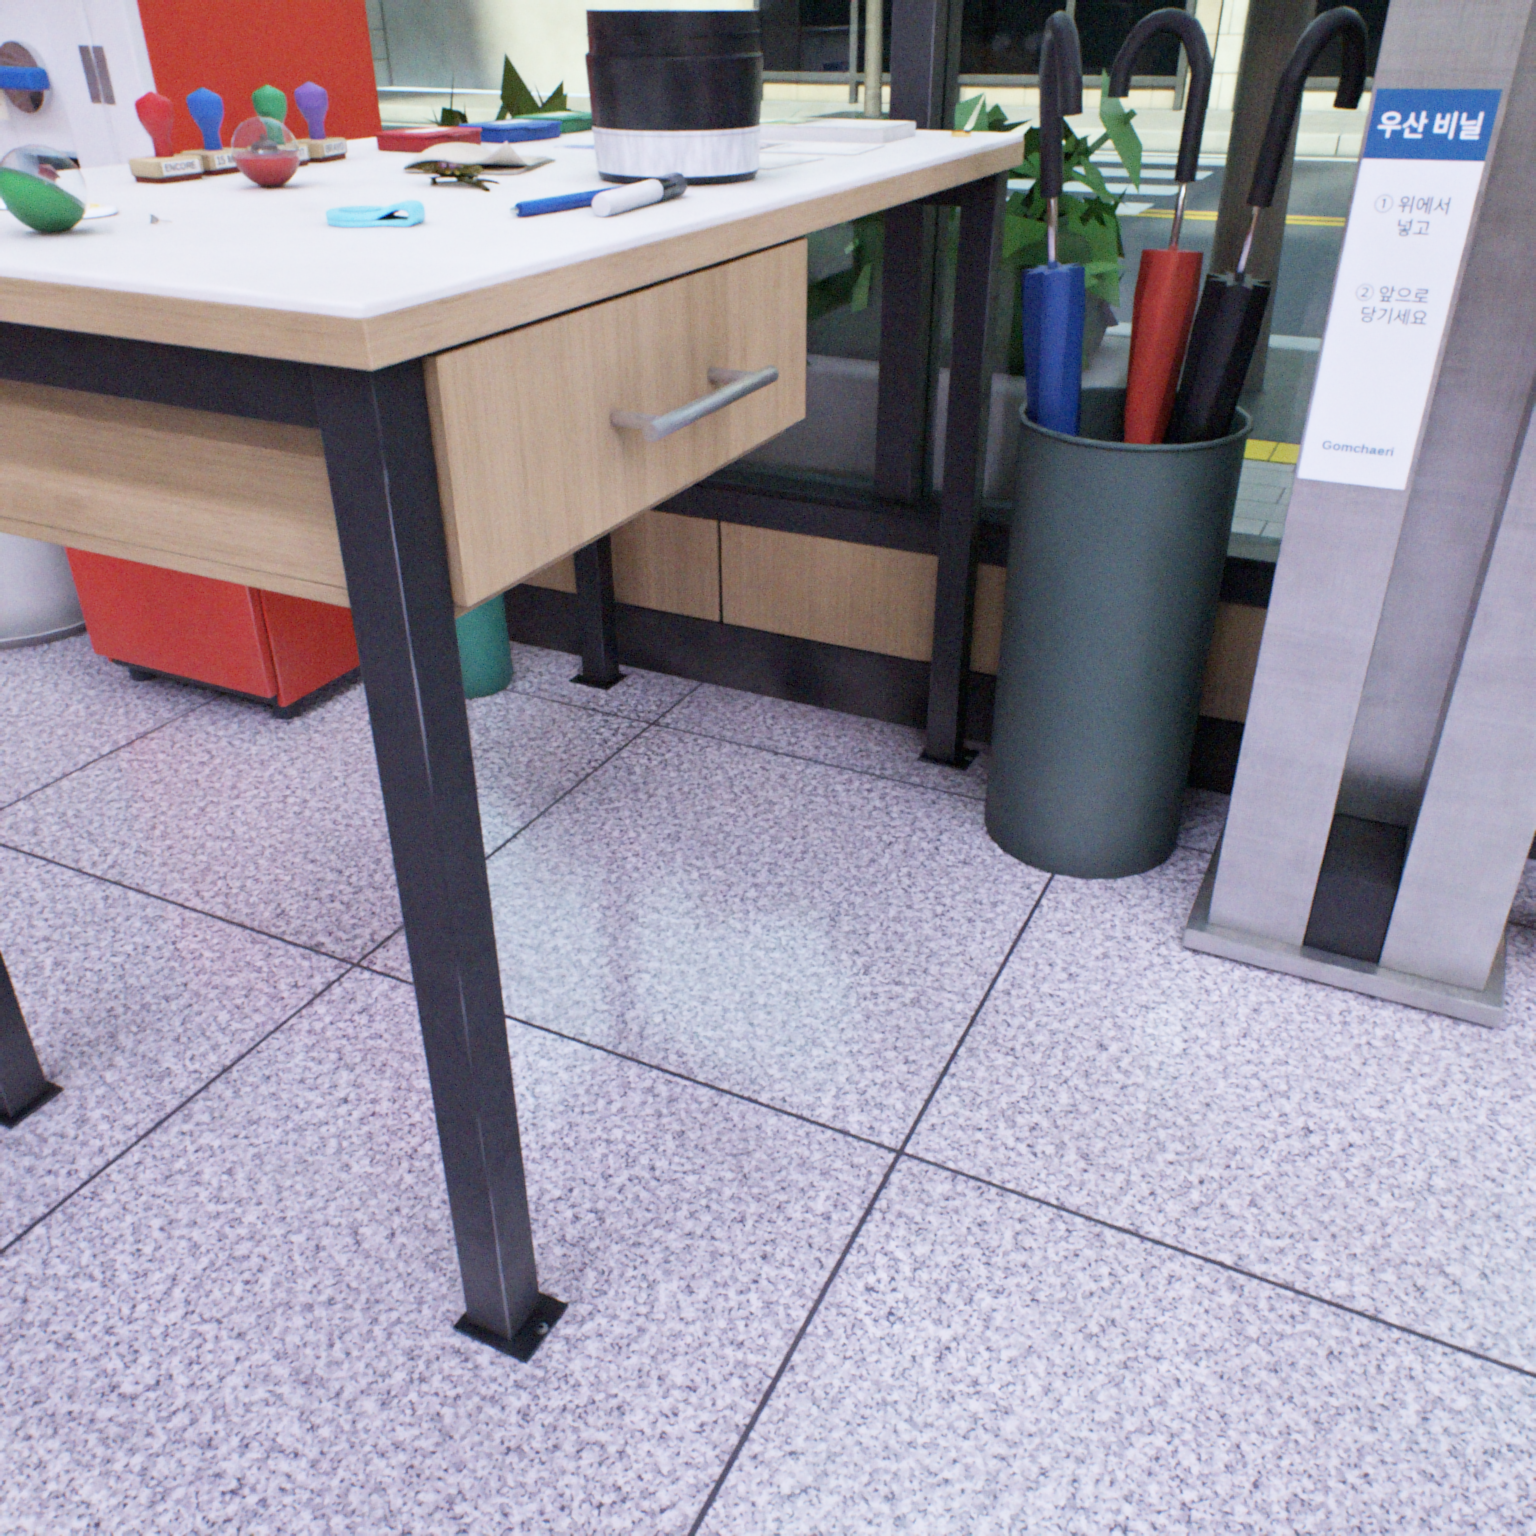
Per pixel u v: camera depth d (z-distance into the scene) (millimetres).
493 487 756
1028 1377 990
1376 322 1110
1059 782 1505
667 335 888
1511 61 999
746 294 974
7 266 727
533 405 773
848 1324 1030
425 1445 946
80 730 1881
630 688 1993
